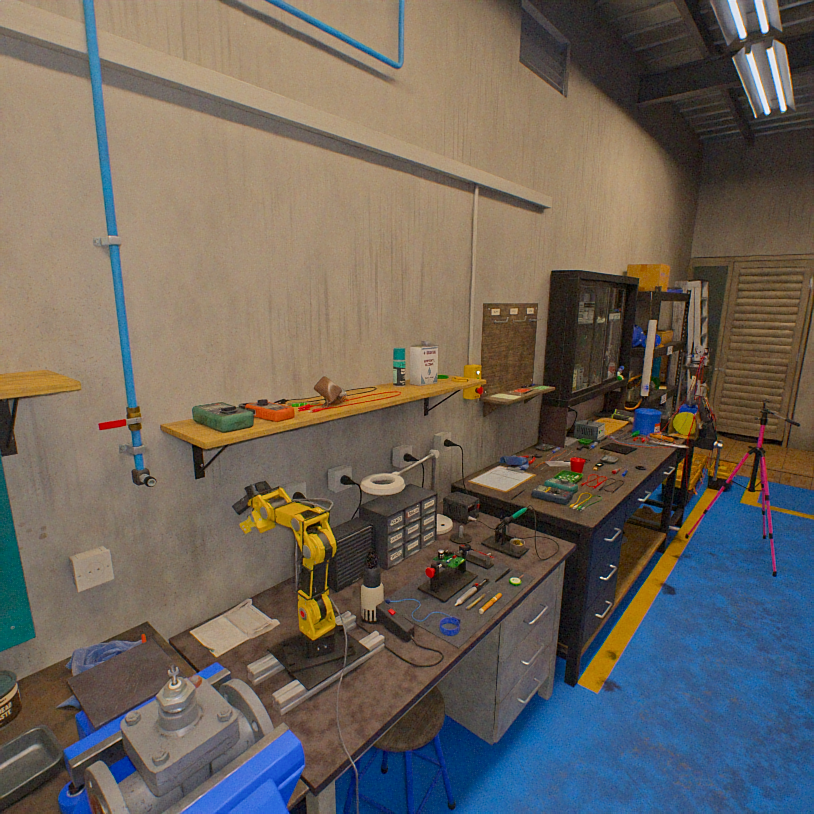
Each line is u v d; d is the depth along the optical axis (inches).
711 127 200.71
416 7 72.44
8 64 39.07
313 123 60.25
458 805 67.53
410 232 79.09
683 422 135.99
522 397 104.26
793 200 202.75
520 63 95.91
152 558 54.75
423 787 70.06
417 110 75.99
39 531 45.93
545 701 85.54
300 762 28.59
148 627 53.83
